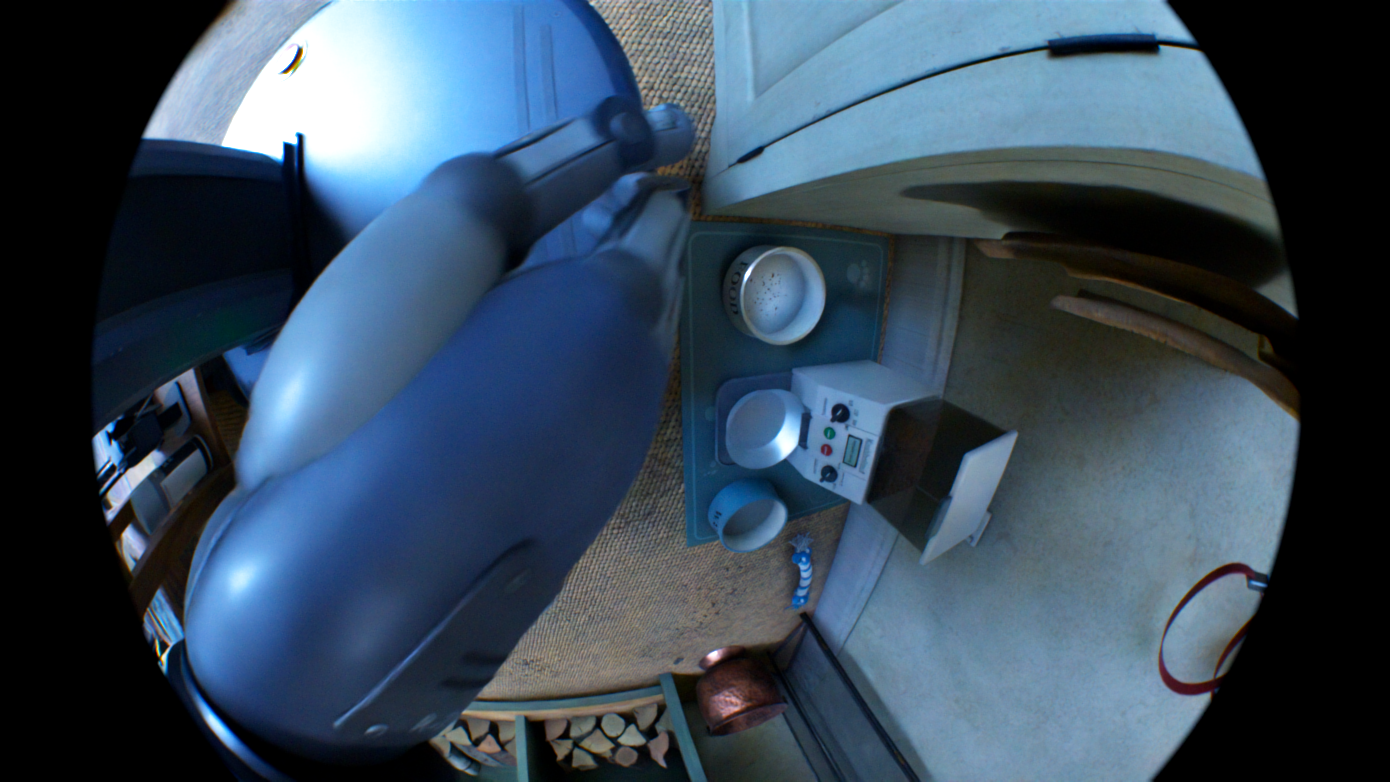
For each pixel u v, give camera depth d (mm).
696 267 537
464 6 137
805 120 230
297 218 148
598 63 197
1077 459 319
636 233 63
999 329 452
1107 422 270
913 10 101
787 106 247
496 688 791
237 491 342
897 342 675
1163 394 178
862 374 610
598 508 54
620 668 884
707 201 476
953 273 515
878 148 172
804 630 996
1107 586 224
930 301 573
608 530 669
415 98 161
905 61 126
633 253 56
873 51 143
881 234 618
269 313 138
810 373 618
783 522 707
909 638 649
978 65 88
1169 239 76
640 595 768
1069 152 70
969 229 369
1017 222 240
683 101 438
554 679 832
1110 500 254
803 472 643
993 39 72
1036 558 371
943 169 154
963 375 538
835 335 660
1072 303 126
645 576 747
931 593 603
